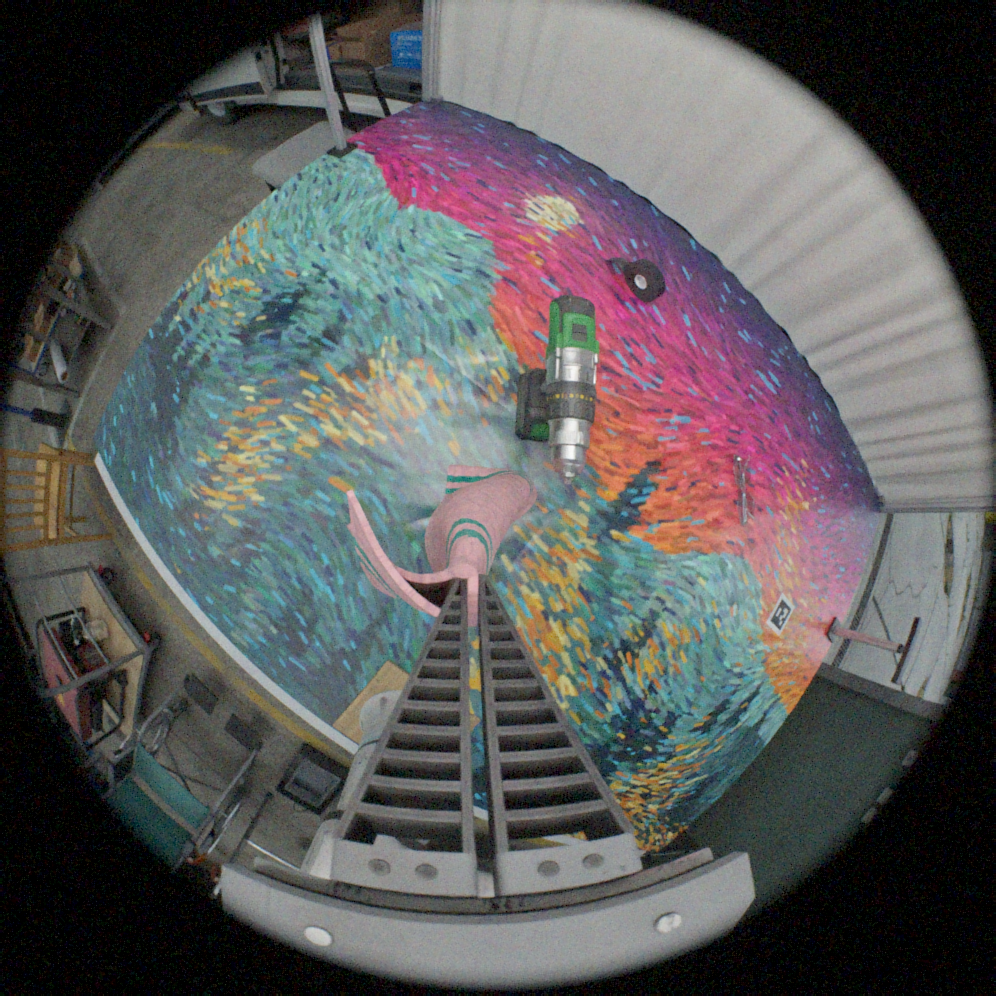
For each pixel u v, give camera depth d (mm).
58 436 1048
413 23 545
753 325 675
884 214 198
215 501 546
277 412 565
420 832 64
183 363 543
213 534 543
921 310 264
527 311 616
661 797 612
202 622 534
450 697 104
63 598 1013
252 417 560
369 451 581
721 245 637
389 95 888
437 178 611
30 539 947
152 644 1070
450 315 602
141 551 1155
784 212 418
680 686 622
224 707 1171
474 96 579
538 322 617
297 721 1215
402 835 66
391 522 580
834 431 699
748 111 258
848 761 736
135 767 627
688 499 634
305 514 565
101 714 675
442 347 599
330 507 571
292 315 572
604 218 645
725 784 634
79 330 914
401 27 542
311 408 572
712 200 540
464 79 520
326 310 580
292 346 571
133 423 523
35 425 987
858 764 656
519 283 617
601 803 63
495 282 613
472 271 609
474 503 286
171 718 949
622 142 536
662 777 614
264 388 564
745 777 1292
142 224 1149
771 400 670
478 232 614
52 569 1003
